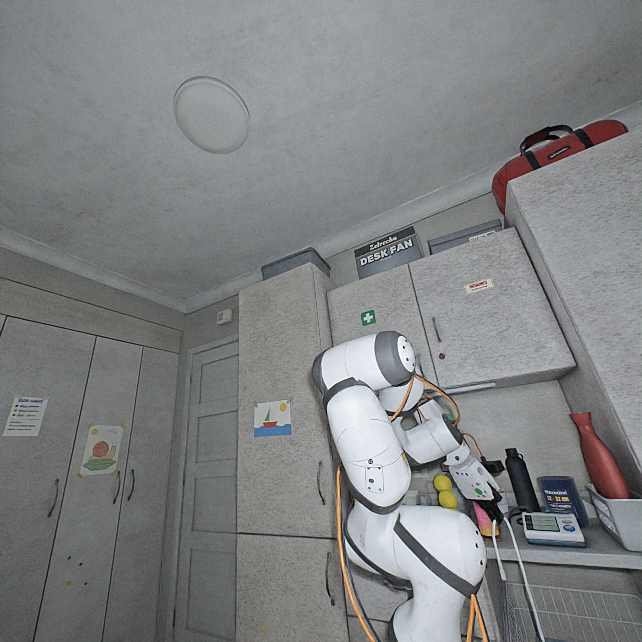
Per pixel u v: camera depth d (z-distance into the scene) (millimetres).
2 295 1725
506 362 1103
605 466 821
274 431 1347
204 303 2726
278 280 1620
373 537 507
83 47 1030
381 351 516
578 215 1004
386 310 1404
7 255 1793
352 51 1116
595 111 1431
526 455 1285
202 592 1894
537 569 1166
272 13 996
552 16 1076
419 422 879
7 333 1700
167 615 1937
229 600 1788
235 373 2314
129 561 1918
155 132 1323
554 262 999
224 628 1752
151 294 2553
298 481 1221
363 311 1464
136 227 1851
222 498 2030
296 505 1195
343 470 535
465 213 1753
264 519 1246
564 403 1273
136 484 2075
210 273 2406
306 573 1099
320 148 1473
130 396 2199
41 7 931
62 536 1673
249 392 1489
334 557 1067
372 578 990
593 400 957
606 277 918
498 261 1221
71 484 1768
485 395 1425
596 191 999
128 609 1846
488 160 1638
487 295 1203
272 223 1936
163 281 2448
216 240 2038
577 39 1149
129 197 1635
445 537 460
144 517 2064
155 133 1327
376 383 537
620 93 1362
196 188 1623
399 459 494
